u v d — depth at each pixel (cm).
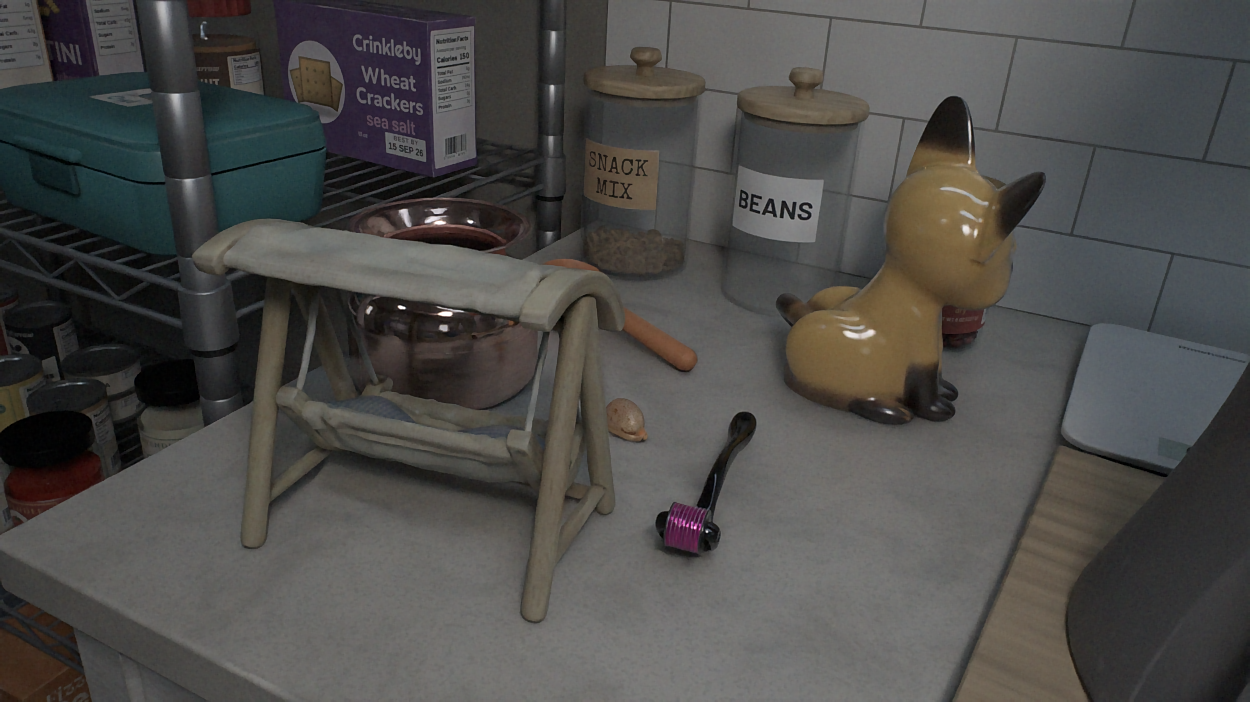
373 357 57.0
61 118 61.2
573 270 38.9
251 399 124.7
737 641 41.7
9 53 79.6
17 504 83.9
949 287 55.8
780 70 81.6
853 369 59.6
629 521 49.4
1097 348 69.0
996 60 73.5
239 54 84.9
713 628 42.4
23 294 153.0
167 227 60.1
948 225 54.2
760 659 40.8
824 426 59.8
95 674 50.8
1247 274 70.8
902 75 77.1
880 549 48.4
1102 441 56.4
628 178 76.9
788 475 54.3
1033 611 42.5
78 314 147.7
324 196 75.8
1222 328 72.9
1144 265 73.9
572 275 37.9
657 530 45.7
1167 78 68.7
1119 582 38.7
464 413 49.3
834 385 60.5
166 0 49.9
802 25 79.4
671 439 57.2
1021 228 77.1
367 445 45.3
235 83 85.5
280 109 65.9
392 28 78.6
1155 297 74.3
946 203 54.6
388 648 40.1
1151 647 35.4
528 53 93.7
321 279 38.0
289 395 43.6
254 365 131.8
